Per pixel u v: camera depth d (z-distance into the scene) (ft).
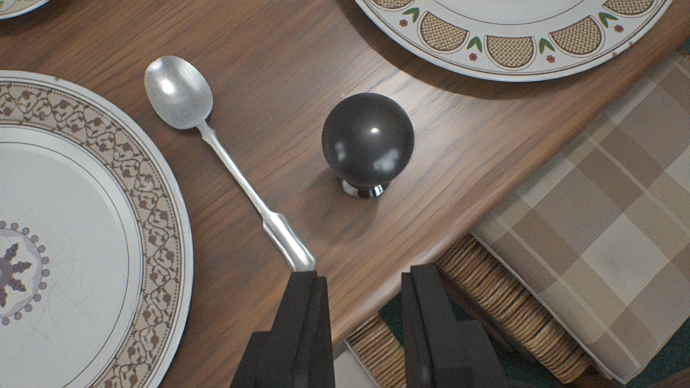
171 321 1.043
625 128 1.975
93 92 1.108
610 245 1.930
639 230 1.914
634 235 1.920
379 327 2.060
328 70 1.197
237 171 1.118
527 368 2.570
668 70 2.008
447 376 0.227
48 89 1.112
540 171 1.982
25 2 1.155
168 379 1.097
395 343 2.078
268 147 1.170
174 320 1.042
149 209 1.088
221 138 1.173
